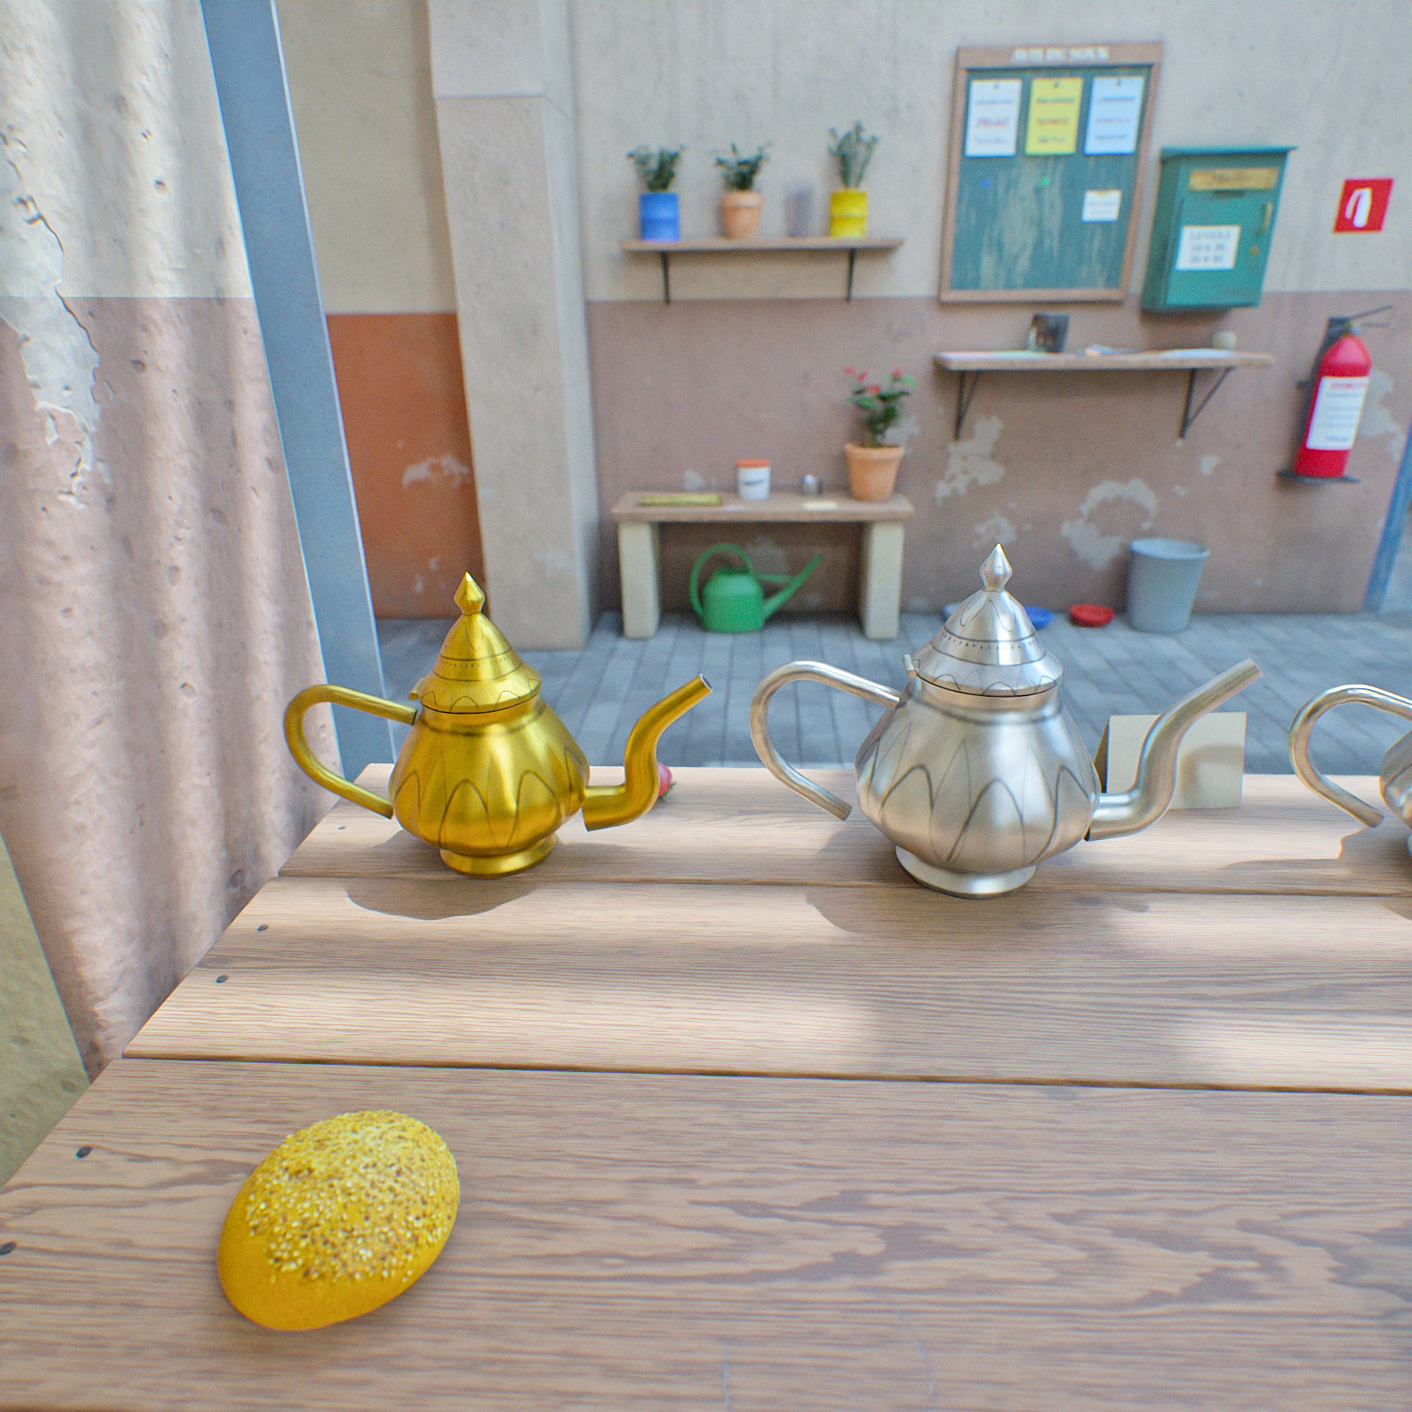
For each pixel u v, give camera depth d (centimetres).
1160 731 49.2
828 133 288.8
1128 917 48.9
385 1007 43.3
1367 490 326.3
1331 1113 37.1
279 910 50.4
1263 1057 39.8
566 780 51.5
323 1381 28.3
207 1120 37.4
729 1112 37.5
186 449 48.9
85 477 41.7
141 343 45.3
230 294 52.8
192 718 49.7
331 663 76.0
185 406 48.8
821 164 296.0
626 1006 43.2
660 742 250.4
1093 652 309.6
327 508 70.9
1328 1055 39.9
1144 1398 27.6
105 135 42.7
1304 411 307.9
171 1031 42.1
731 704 273.3
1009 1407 27.4
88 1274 31.5
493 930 48.5
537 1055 40.4
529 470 293.5
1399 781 51.5
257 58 59.7
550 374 281.9
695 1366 28.6
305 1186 30.3
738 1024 42.0
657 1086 38.8
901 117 289.9
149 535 46.1
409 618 351.8
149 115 45.8
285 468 59.1
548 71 259.2
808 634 329.6
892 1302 30.3
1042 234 299.1
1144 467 327.1
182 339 48.5
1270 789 61.2
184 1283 31.2
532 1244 32.3
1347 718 259.3
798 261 307.1
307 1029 42.1
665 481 337.3
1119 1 275.8
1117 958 45.9
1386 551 335.9
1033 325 300.6
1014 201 295.9
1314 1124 36.6
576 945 47.3
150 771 46.3
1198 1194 33.8
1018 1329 29.5
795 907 50.1
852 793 61.3
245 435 54.5
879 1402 27.6
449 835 49.3
